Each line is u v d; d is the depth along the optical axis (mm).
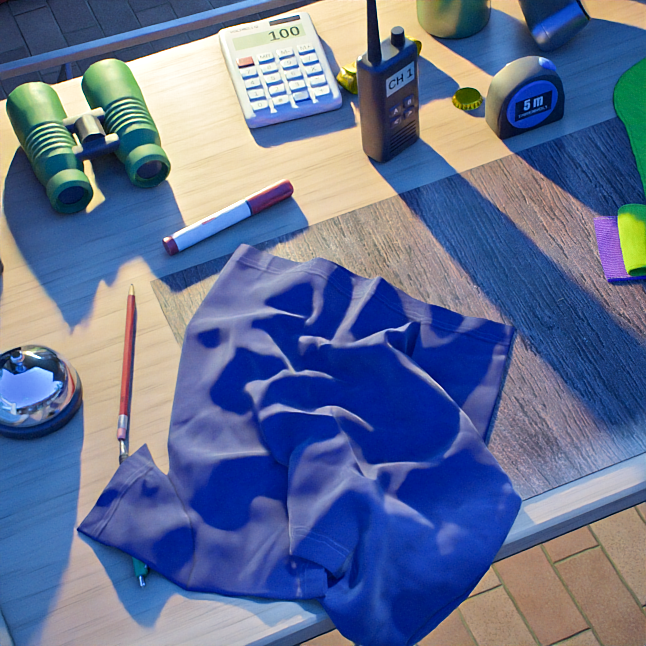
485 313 1227
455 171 1349
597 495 1097
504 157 1355
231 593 1062
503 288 1244
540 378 1175
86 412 1190
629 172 1328
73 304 1273
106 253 1313
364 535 1056
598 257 1260
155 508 1114
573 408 1152
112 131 1366
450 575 1062
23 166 1401
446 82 1437
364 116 1332
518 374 1179
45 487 1142
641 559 1902
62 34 2764
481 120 1394
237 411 1173
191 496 1118
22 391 1154
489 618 1860
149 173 1356
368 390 1171
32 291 1288
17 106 1385
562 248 1271
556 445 1129
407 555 1060
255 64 1453
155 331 1244
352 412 1162
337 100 1414
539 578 1894
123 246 1317
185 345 1226
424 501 1098
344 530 1062
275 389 1153
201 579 1071
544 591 1880
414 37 1488
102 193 1367
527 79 1329
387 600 1056
